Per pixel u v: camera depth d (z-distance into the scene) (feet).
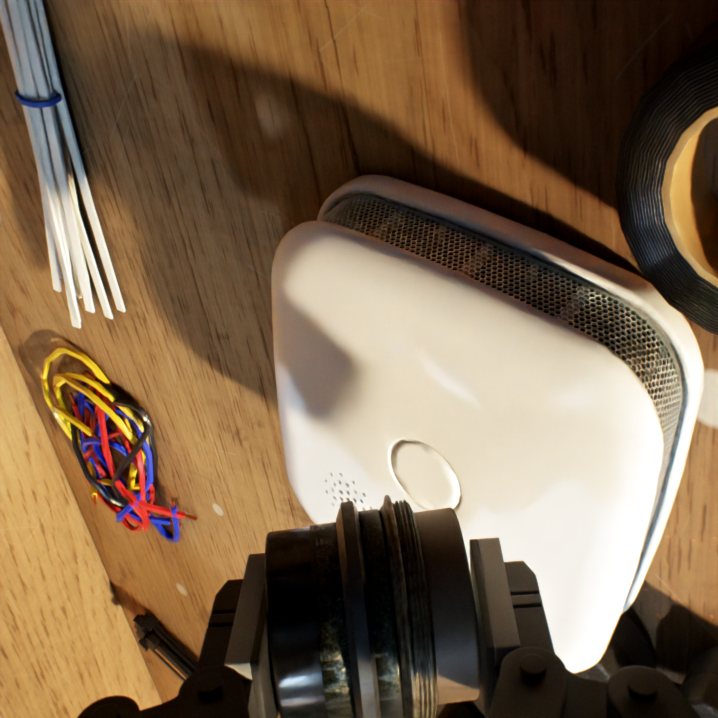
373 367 0.740
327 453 0.848
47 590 1.630
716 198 0.608
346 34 0.728
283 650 0.596
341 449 0.829
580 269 0.667
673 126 0.536
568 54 0.620
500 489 0.719
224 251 0.979
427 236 0.711
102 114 0.988
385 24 0.700
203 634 1.596
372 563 0.609
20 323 1.399
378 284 0.693
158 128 0.940
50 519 1.603
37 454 1.552
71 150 1.036
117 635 1.796
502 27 0.641
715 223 0.598
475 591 0.627
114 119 0.979
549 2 0.610
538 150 0.674
